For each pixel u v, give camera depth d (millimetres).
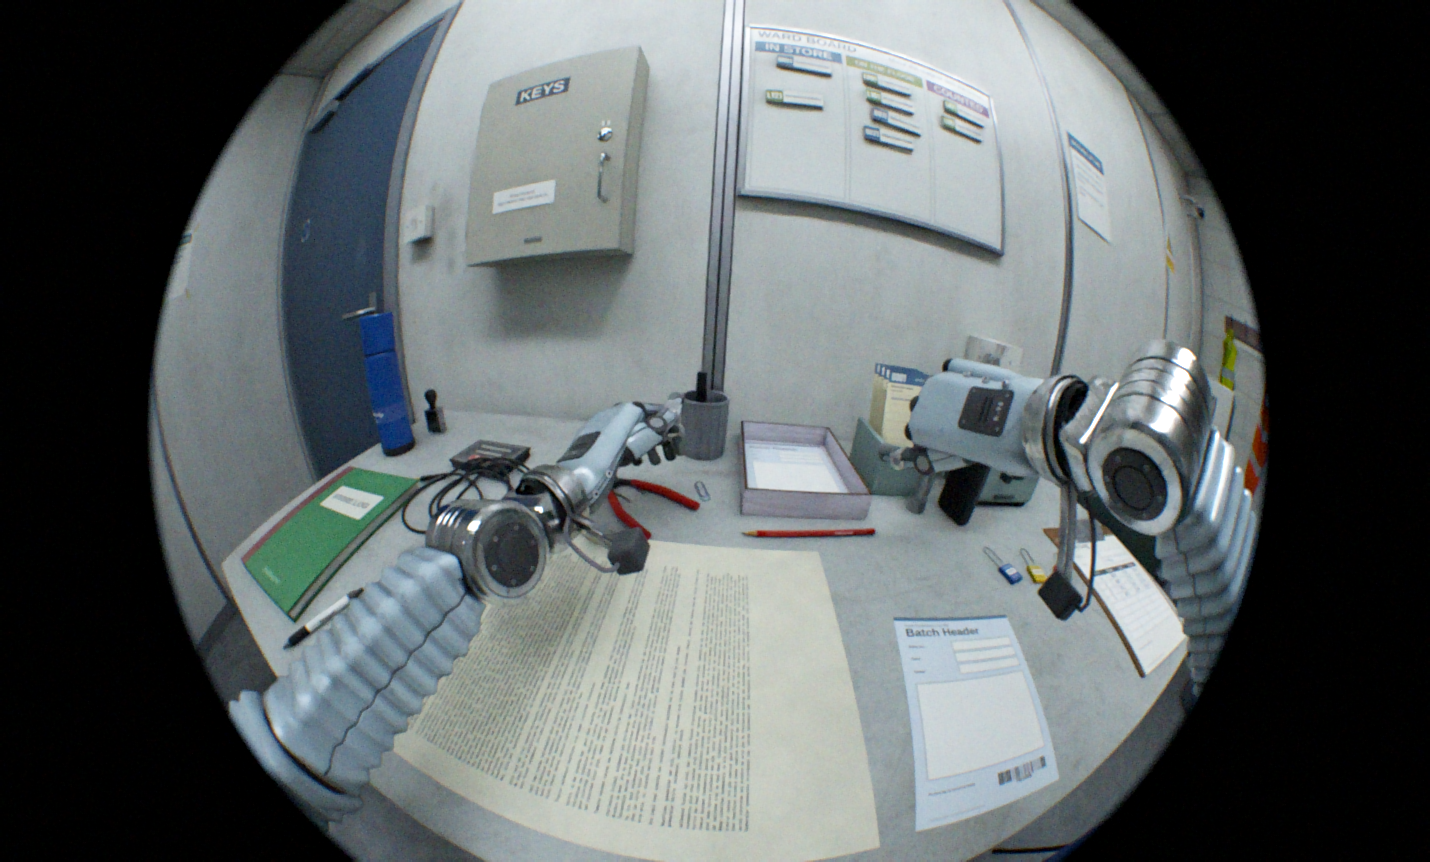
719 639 252
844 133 453
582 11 335
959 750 125
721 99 453
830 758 148
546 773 125
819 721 178
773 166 497
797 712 187
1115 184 299
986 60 281
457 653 125
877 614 272
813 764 145
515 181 457
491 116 395
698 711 189
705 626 265
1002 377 183
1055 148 344
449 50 329
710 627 264
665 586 306
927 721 159
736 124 474
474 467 447
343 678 58
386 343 414
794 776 138
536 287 620
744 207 544
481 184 456
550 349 669
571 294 623
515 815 87
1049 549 316
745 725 179
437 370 703
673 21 365
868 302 591
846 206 510
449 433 588
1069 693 119
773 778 138
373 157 447
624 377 683
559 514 221
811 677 215
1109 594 195
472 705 155
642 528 370
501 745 134
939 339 601
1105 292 466
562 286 618
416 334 669
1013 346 539
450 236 574
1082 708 94
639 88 412
